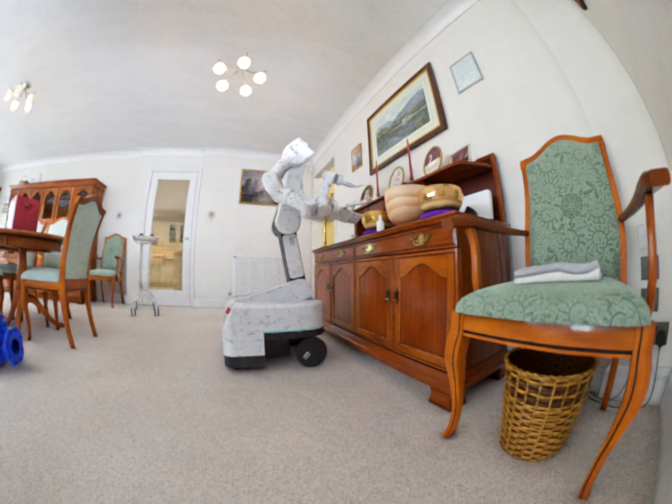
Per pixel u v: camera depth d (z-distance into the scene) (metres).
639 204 0.253
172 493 0.270
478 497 0.291
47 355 0.568
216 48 1.447
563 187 0.617
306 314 1.264
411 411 0.764
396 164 1.916
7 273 0.650
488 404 0.705
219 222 3.343
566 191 0.604
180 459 0.402
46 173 1.941
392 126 1.929
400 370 1.012
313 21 1.324
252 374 1.109
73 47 0.625
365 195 2.063
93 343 0.996
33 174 1.748
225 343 1.079
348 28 1.409
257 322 1.148
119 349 1.053
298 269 1.473
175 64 1.482
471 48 1.065
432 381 0.824
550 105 0.715
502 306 0.460
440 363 0.833
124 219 2.799
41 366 0.450
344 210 1.274
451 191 0.889
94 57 0.900
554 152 0.659
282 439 0.602
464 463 0.428
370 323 1.339
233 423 0.652
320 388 1.001
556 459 0.296
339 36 1.500
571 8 0.337
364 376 1.136
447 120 1.372
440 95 1.399
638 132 0.322
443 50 1.290
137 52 1.139
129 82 1.454
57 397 0.356
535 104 0.791
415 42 1.490
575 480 0.189
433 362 0.868
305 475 0.444
